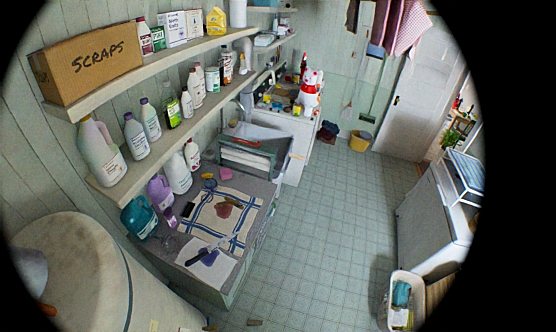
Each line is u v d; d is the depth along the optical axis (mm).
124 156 757
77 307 260
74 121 388
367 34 1983
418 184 1619
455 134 2636
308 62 2657
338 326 1223
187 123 922
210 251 910
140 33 581
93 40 378
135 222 835
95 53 398
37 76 369
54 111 408
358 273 1551
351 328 1189
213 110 1030
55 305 250
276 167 1855
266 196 1169
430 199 1340
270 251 1803
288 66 2827
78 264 327
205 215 1077
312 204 2189
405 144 2550
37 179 479
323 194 2287
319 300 1417
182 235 984
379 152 2824
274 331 1256
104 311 274
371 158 2742
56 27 396
